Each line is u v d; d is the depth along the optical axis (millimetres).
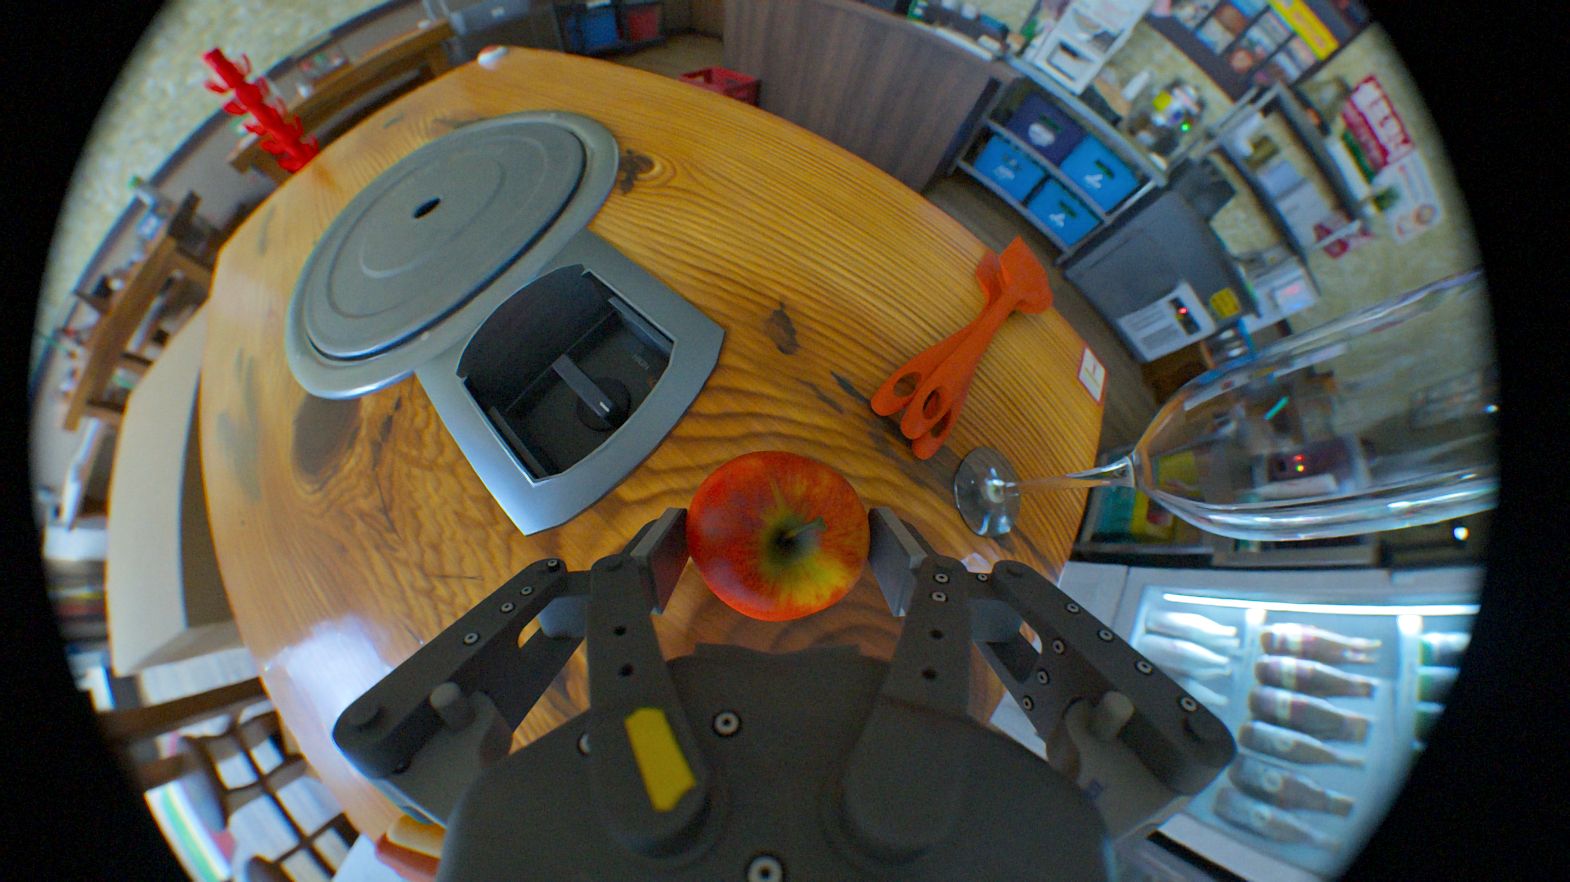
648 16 1507
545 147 201
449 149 194
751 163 224
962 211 1439
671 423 150
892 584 83
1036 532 163
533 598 55
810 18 860
